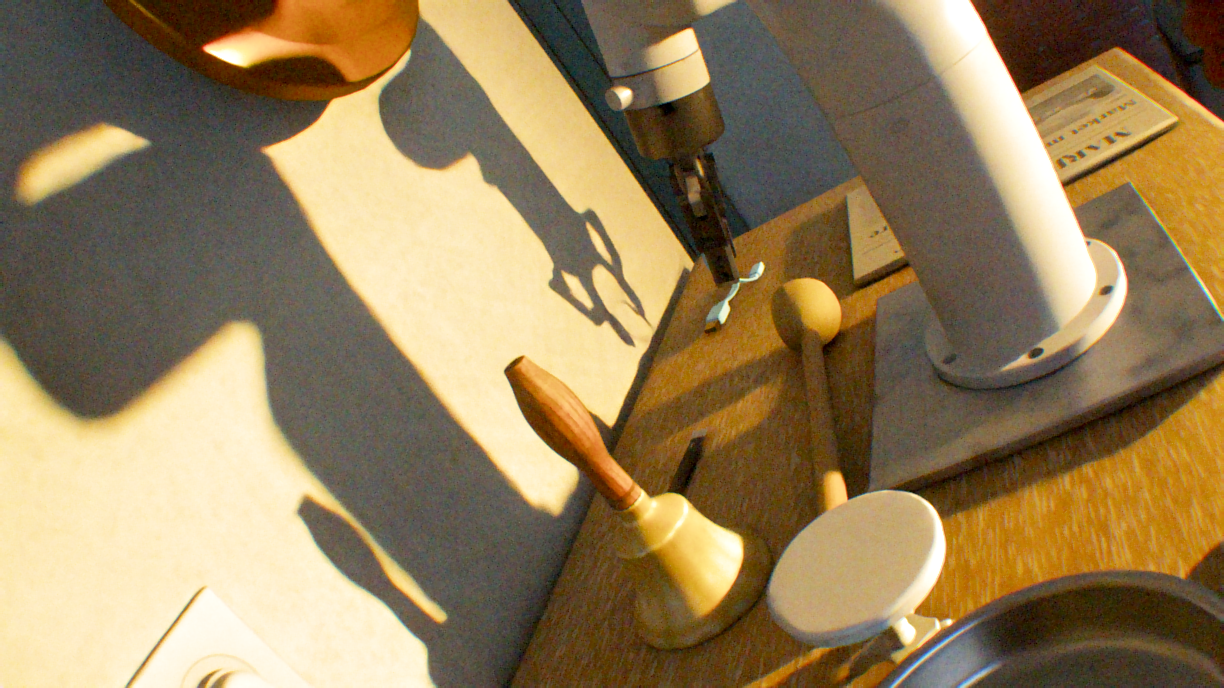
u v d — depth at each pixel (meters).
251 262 0.438
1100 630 0.211
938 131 0.338
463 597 0.467
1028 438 0.343
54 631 0.262
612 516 0.542
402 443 0.481
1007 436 0.350
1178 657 0.184
